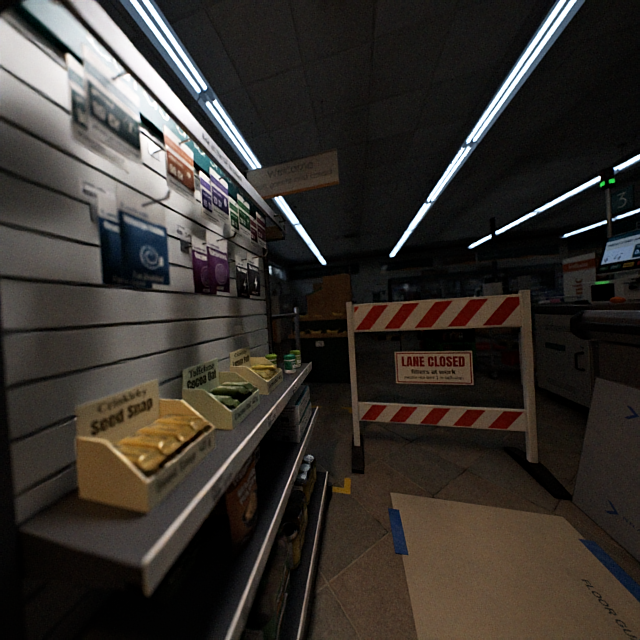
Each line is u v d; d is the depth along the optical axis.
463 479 1.205
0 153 0.311
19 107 0.332
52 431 0.347
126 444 0.376
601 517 0.911
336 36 1.834
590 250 7.685
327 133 2.838
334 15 1.702
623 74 2.305
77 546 0.271
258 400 0.664
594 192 4.961
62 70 0.385
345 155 3.266
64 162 0.381
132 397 0.434
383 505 1.078
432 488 1.159
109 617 0.379
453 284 8.420
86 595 0.379
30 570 0.296
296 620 0.601
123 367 0.457
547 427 1.636
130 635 0.356
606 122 2.941
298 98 2.348
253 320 1.047
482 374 2.891
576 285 2.626
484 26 1.828
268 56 1.948
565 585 0.737
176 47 1.563
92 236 0.416
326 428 1.809
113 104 0.383
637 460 0.824
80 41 0.398
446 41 1.920
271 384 0.768
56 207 0.367
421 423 1.364
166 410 0.488
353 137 2.931
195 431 0.419
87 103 0.345
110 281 0.382
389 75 2.171
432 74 2.192
